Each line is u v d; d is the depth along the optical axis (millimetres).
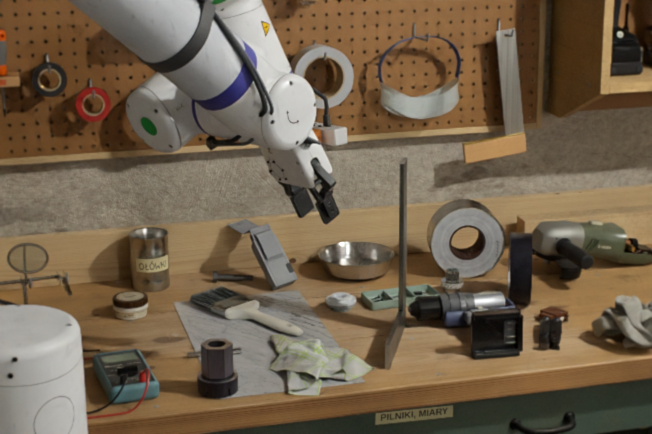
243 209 2596
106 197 2518
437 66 2592
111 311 2381
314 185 1955
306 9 2493
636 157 2791
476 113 2641
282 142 1694
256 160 2576
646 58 2649
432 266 2610
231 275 2525
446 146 2671
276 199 2608
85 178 2498
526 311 2366
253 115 1671
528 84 2653
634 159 2791
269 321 2287
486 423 2148
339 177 2630
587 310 2368
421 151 2660
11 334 1431
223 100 1639
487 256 2530
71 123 2437
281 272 2479
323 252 2588
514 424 2154
